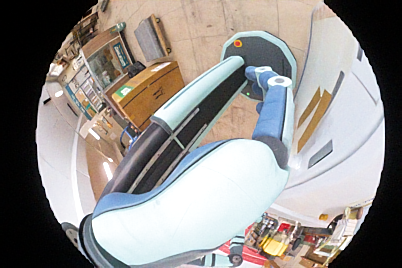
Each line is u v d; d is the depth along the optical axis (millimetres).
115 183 232
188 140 412
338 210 83
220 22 569
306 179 161
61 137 1104
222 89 482
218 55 870
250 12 390
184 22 672
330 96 101
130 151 295
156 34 782
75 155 1377
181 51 1024
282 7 226
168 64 1134
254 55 506
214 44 786
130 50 1413
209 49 857
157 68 1132
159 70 1058
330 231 651
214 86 435
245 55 538
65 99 1855
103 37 696
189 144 417
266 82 52
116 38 958
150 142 303
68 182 772
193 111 390
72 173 1048
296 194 168
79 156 1538
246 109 1223
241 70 567
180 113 350
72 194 710
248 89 733
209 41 779
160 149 323
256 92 87
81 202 704
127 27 869
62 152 968
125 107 910
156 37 822
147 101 1120
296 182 196
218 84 451
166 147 348
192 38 819
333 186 74
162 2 455
